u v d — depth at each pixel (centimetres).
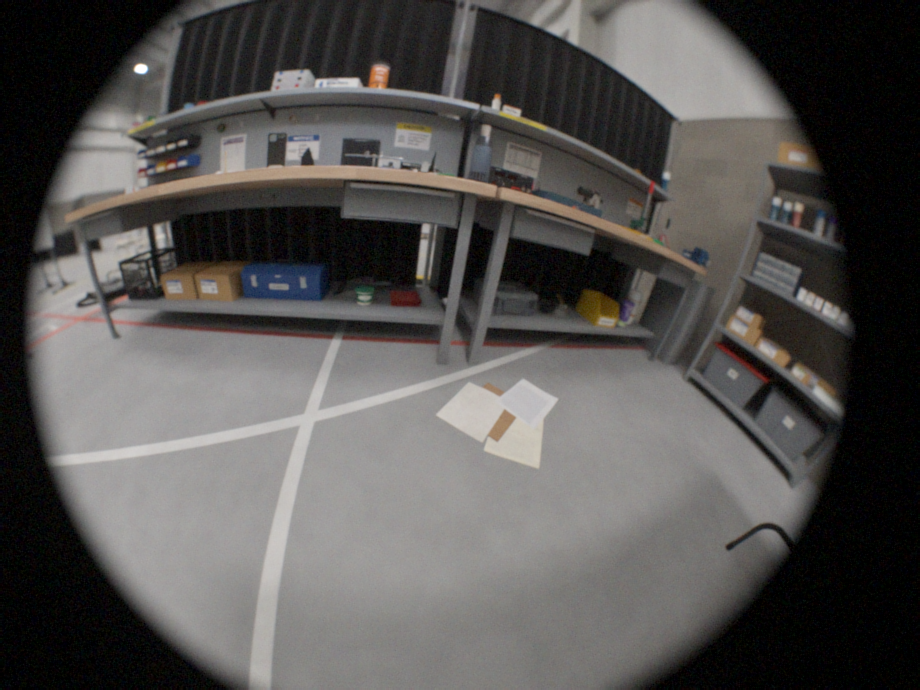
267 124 99.5
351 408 90.1
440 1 81.8
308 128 107.4
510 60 112.6
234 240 142.7
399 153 125.4
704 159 127.1
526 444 85.2
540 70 114.0
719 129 99.8
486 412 98.1
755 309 103.4
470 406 100.5
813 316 47.0
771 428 66.7
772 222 64.8
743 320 97.7
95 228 49.5
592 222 91.4
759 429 74.8
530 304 143.2
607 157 117.4
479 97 127.4
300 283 118.4
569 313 166.8
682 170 155.3
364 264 175.0
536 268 196.3
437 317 127.3
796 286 59.2
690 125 128.2
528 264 190.6
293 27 75.5
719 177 117.6
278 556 38.8
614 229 94.1
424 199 85.7
